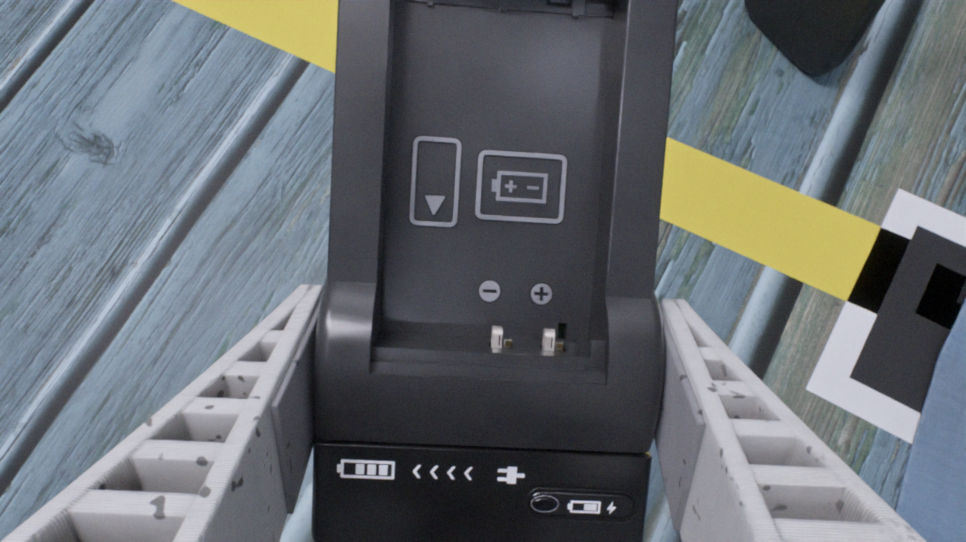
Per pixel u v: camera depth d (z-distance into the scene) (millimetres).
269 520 96
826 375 279
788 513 85
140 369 298
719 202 306
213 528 76
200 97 341
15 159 336
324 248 311
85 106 343
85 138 337
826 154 311
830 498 84
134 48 353
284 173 324
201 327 302
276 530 99
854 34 290
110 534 78
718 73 327
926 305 286
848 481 83
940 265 291
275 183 323
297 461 105
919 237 295
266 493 94
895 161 308
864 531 77
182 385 295
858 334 284
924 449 267
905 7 333
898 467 267
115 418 292
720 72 327
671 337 112
